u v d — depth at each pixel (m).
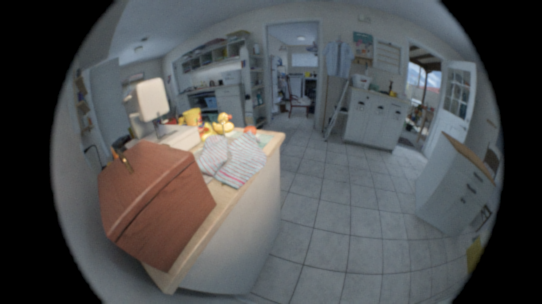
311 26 2.264
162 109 0.326
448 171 0.474
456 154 0.386
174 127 0.475
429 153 1.478
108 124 0.895
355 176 1.371
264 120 2.608
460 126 0.627
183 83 3.305
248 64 1.690
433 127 1.349
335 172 1.448
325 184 1.303
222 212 0.241
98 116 0.673
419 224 0.712
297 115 3.278
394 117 1.424
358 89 1.451
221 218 0.238
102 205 0.071
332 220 0.961
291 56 4.707
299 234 0.887
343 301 0.435
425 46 0.702
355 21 1.117
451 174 0.448
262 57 1.961
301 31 2.705
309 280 0.599
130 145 0.373
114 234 0.057
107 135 0.913
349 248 0.744
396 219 0.842
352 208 1.032
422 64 1.889
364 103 1.529
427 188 0.765
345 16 1.125
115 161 0.167
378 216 0.916
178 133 0.405
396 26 0.818
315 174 1.437
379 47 1.215
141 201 0.103
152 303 0.056
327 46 1.343
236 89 1.942
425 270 0.341
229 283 0.314
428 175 0.835
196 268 0.185
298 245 0.815
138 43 1.016
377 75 1.505
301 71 4.963
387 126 1.537
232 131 0.578
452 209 0.431
